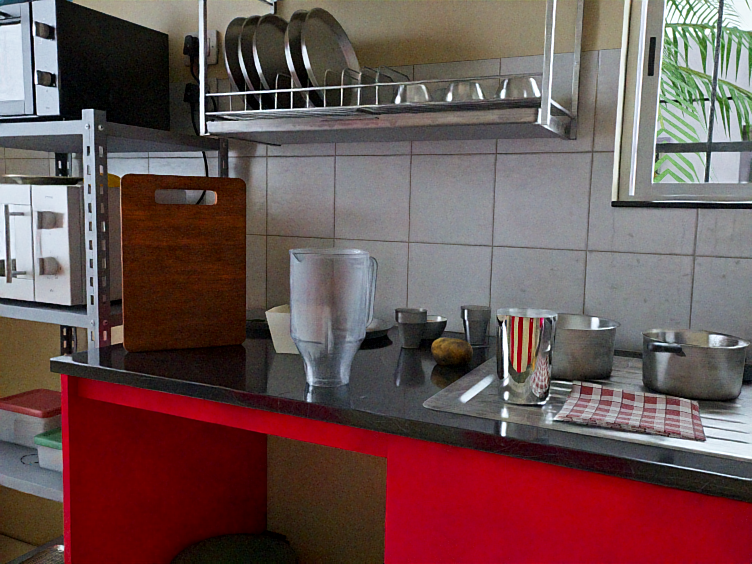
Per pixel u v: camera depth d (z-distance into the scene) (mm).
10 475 1588
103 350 1279
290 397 995
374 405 965
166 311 1285
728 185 1412
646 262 1351
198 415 1120
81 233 1467
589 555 835
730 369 1032
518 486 867
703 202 1288
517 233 1460
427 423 894
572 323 1280
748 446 848
